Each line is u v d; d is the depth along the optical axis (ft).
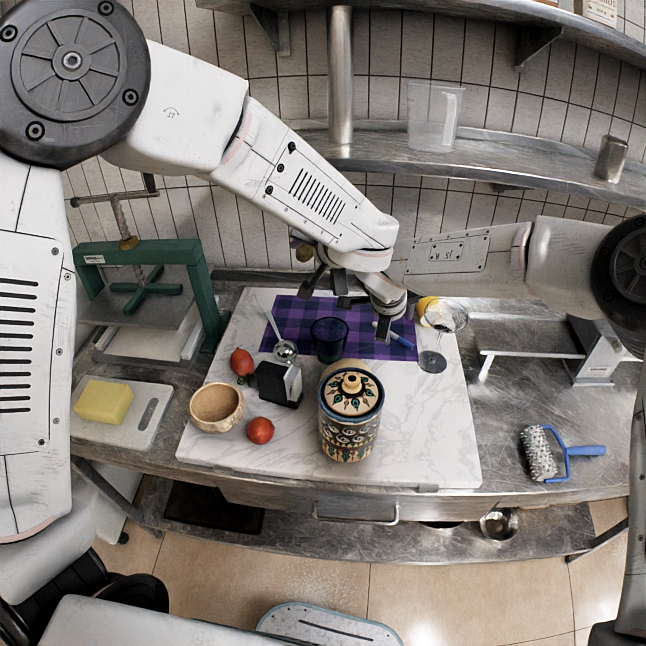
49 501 0.573
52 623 0.398
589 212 2.952
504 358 3.026
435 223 3.353
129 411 2.671
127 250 2.771
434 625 3.536
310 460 2.302
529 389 2.747
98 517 3.760
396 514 2.335
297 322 3.328
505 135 2.611
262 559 4.340
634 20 1.580
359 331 3.211
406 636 3.470
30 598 0.521
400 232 3.474
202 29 2.364
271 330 3.258
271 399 2.660
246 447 2.385
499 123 2.612
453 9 1.750
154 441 2.520
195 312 3.567
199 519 4.096
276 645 0.424
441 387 2.708
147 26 2.330
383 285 1.757
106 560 4.165
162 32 2.375
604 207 2.876
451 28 2.164
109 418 2.508
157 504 4.235
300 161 0.983
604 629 0.480
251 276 3.958
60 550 0.569
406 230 3.450
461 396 2.631
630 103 2.139
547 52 2.100
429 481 2.143
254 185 0.924
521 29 1.960
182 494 4.348
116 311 2.954
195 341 3.171
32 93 0.385
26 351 0.517
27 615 0.483
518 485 2.139
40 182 0.478
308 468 2.259
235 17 2.290
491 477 2.211
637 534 0.512
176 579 4.069
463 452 2.276
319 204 1.127
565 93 2.289
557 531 3.645
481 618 3.507
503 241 1.167
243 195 0.927
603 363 2.598
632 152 2.434
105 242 2.921
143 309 2.957
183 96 0.655
